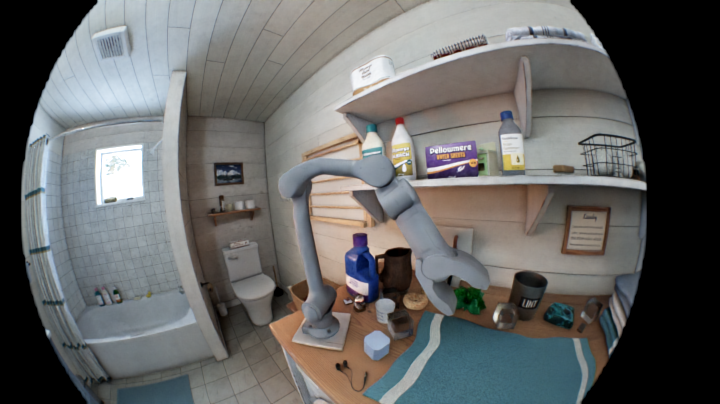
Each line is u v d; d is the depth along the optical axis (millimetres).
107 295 716
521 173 327
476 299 427
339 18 644
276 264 2216
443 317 434
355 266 606
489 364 220
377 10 576
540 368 120
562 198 298
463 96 492
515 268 450
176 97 772
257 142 1983
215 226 1679
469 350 286
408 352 339
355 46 850
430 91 496
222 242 1732
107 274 781
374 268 583
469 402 155
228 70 934
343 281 1238
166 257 1285
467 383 201
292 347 398
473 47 274
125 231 982
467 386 194
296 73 1147
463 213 608
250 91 1283
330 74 1052
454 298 266
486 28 334
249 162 1931
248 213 1950
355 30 740
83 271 546
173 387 550
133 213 1050
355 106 640
